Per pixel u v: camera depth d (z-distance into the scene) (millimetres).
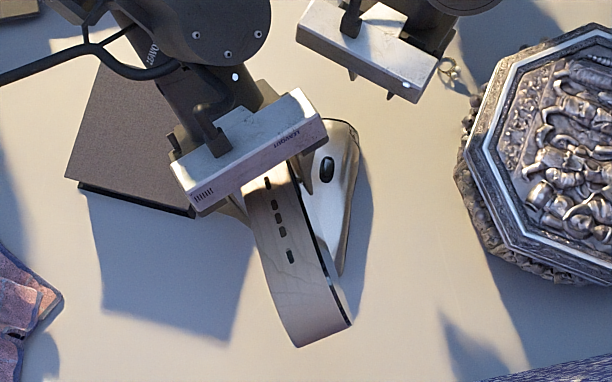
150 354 823
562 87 751
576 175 733
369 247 843
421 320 833
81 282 833
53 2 561
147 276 835
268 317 831
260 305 832
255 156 539
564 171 735
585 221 727
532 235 728
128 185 793
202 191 540
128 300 831
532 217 733
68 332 825
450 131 863
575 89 751
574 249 727
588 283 783
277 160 552
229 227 844
